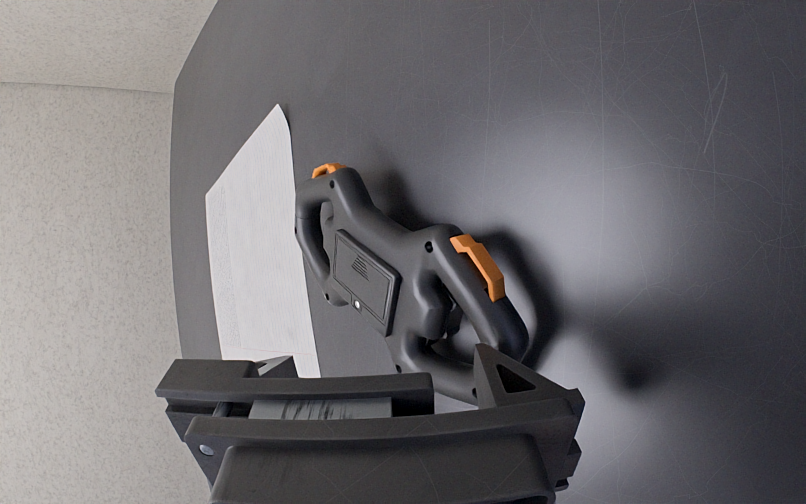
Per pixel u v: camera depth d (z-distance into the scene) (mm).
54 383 783
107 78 901
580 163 174
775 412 104
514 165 202
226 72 564
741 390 116
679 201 139
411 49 255
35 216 799
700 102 127
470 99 221
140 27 735
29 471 675
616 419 160
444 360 216
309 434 89
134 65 884
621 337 160
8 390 686
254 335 481
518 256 203
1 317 705
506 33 198
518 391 141
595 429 168
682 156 136
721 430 121
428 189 250
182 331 866
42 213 814
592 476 167
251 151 462
